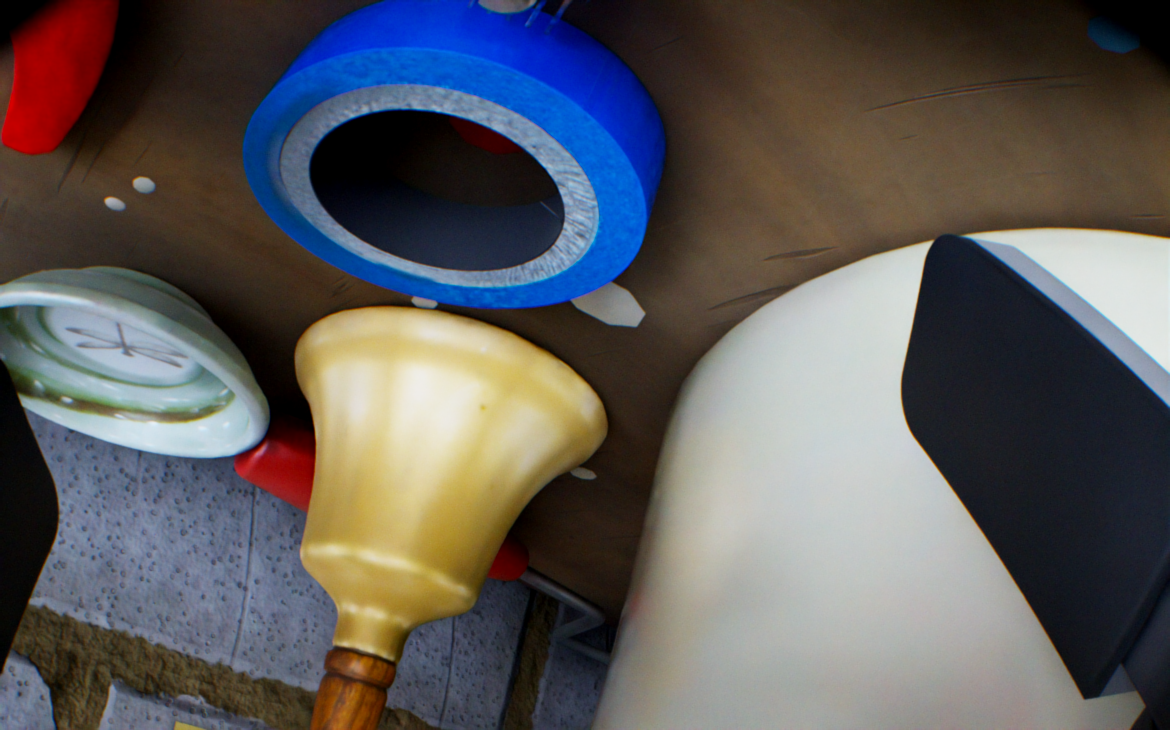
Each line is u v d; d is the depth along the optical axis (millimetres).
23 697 235
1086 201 75
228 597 291
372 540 169
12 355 165
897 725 84
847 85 73
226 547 287
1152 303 71
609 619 409
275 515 300
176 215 125
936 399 65
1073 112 61
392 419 166
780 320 118
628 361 163
